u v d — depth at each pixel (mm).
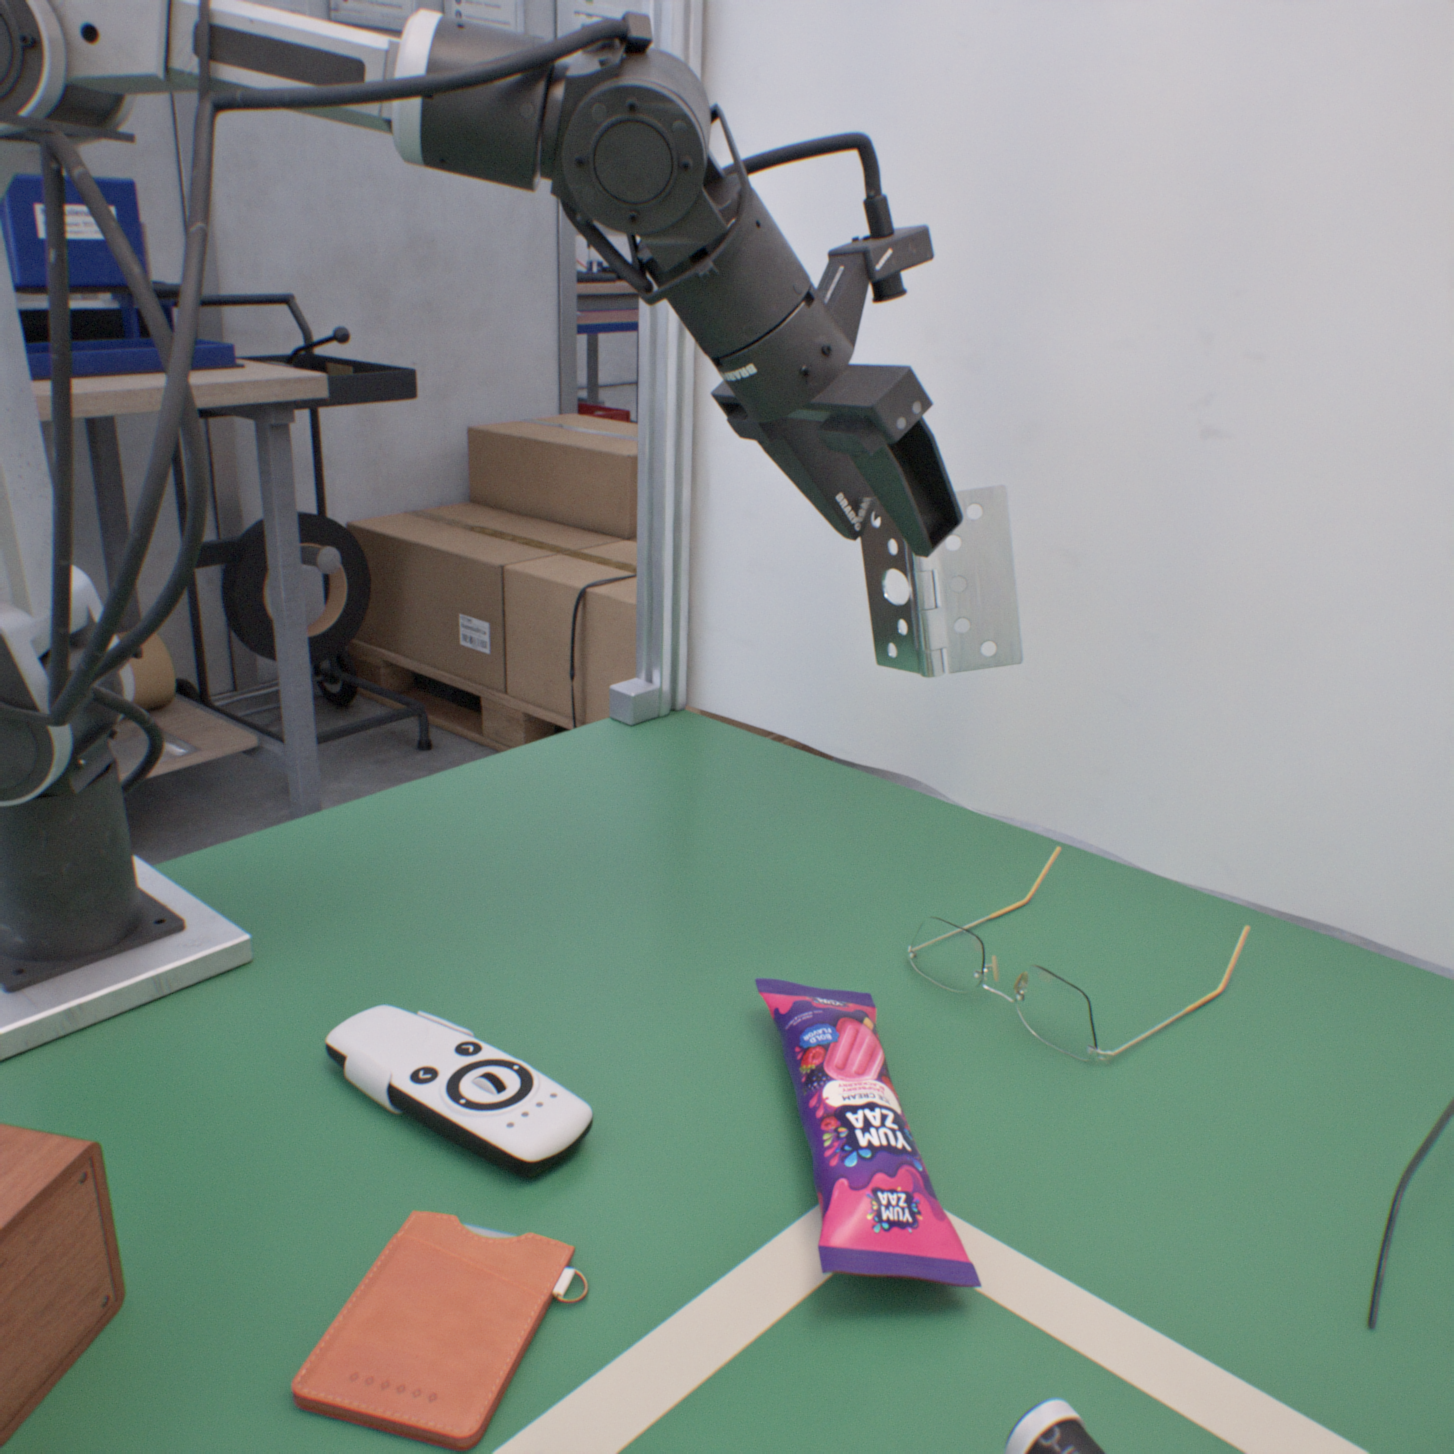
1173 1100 609
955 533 646
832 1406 446
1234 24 685
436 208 3315
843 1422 440
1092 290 765
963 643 661
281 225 3019
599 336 9545
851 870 815
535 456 3336
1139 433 773
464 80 504
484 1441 429
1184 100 710
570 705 2890
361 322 3239
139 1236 508
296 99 507
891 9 809
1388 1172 567
